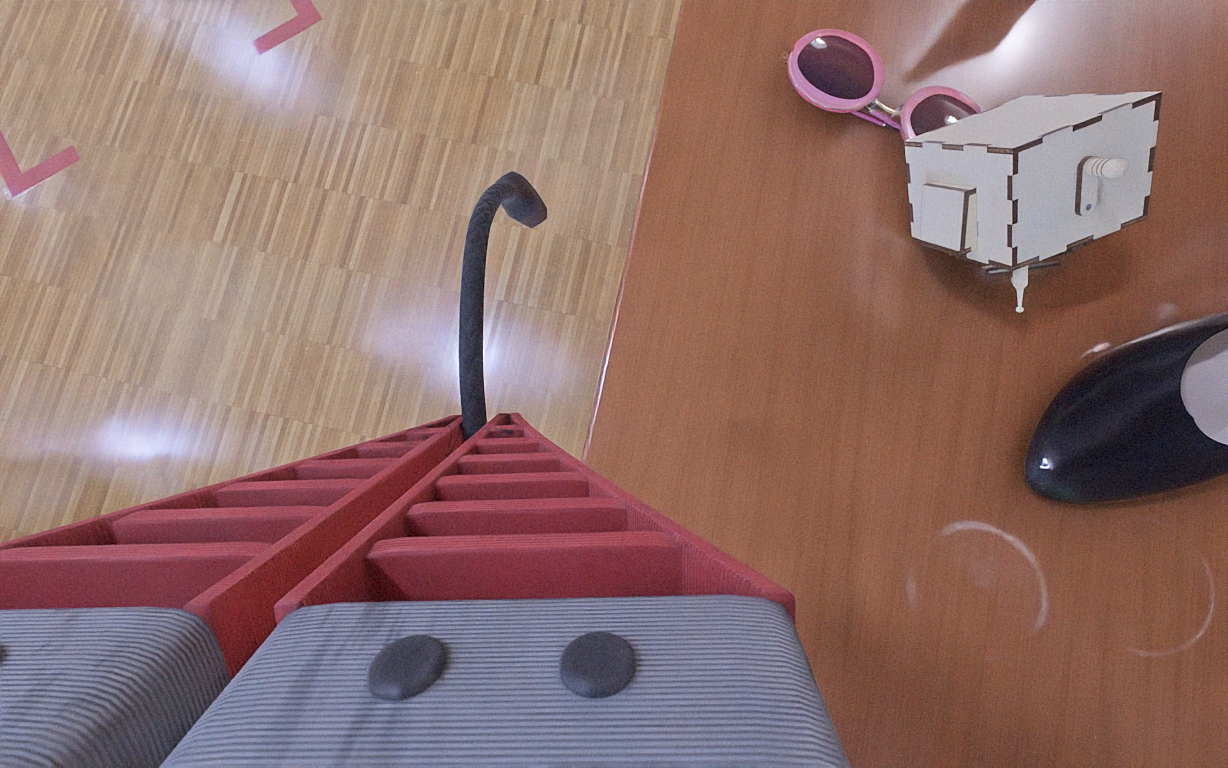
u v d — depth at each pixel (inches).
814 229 14.16
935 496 13.09
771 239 14.15
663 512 13.20
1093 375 12.59
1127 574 12.71
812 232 14.15
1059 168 10.53
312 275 45.47
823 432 13.38
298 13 49.18
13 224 46.89
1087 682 12.39
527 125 46.96
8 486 43.52
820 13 15.08
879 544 12.96
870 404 13.45
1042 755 12.20
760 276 14.01
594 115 46.93
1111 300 13.68
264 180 46.86
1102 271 13.79
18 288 46.00
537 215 6.25
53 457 43.77
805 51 14.04
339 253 45.69
